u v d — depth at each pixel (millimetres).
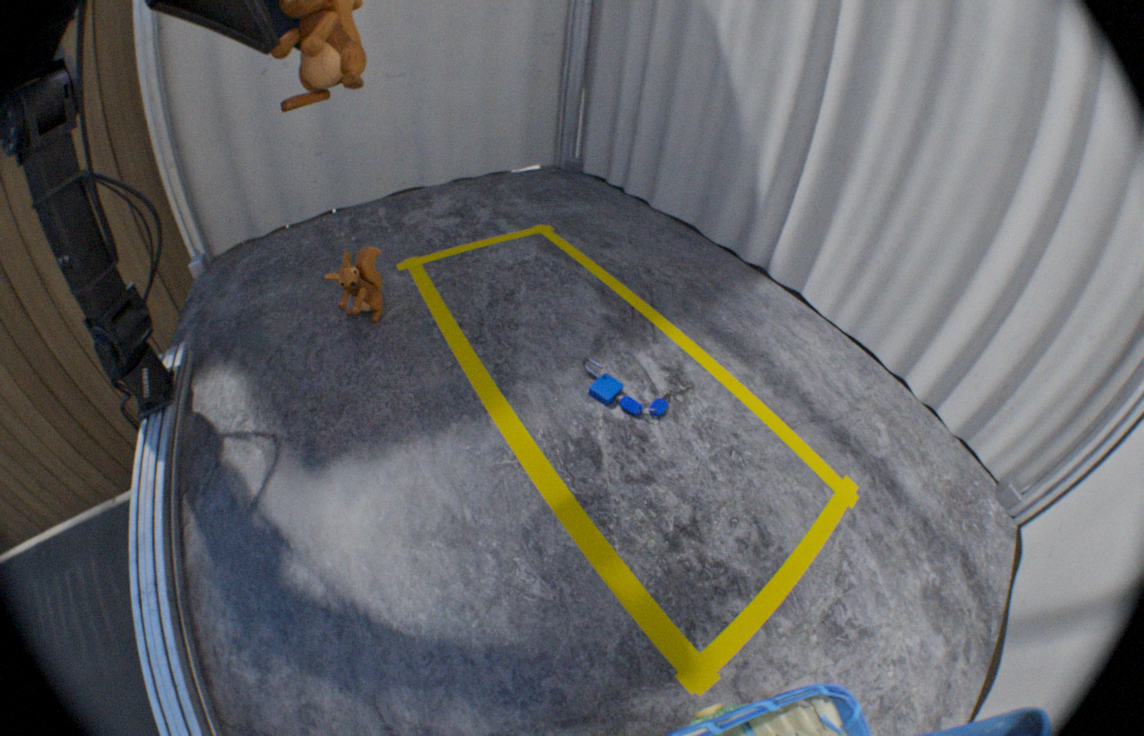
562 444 345
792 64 406
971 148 240
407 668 183
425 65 605
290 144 545
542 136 916
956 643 155
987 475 310
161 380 259
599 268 577
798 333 509
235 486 253
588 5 639
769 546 275
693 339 473
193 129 378
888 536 269
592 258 598
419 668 185
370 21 470
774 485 322
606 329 471
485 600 234
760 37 423
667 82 631
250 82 410
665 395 395
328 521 256
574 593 245
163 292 606
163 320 639
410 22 524
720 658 204
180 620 133
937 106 258
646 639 219
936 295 367
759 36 423
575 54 726
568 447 343
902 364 449
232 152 469
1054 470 185
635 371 422
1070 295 162
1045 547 155
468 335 441
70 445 441
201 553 194
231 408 315
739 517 297
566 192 819
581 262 585
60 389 380
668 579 255
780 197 553
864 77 327
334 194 689
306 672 158
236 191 528
